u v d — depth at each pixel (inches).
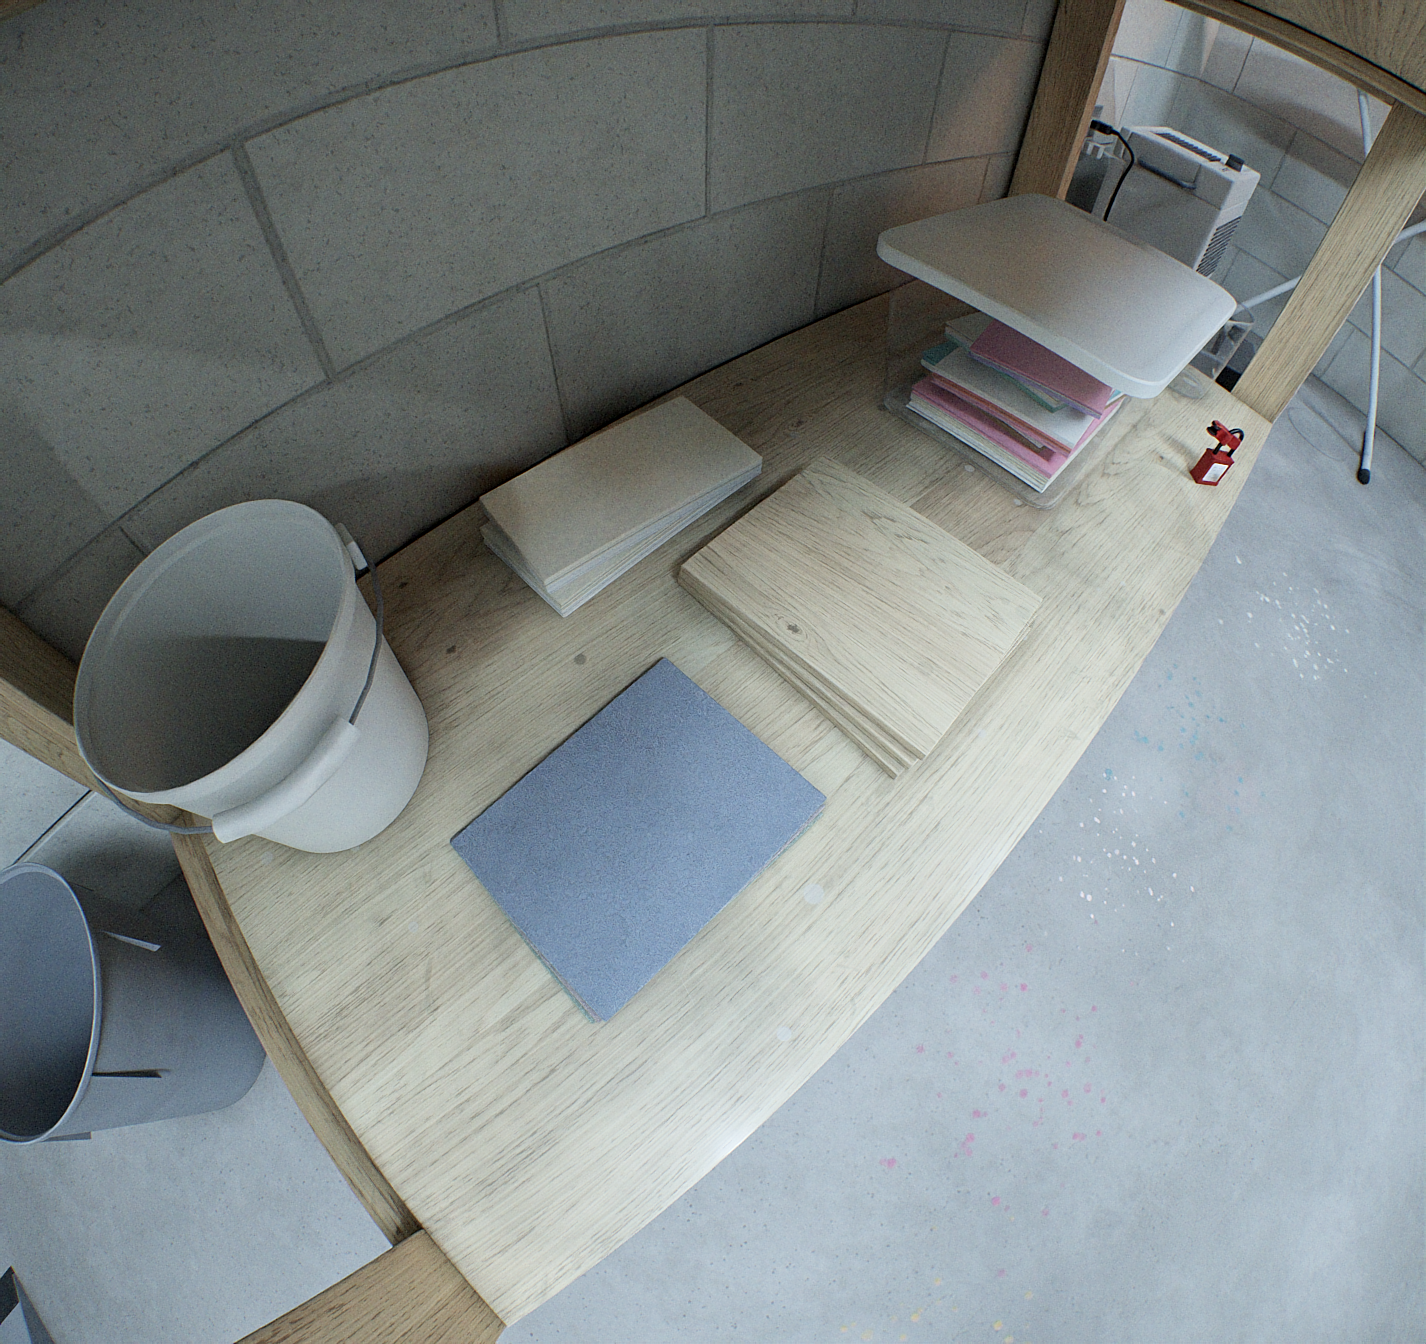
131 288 10.48
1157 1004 22.56
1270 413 29.94
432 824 17.75
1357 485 41.82
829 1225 18.88
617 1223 12.69
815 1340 16.47
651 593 21.94
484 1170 13.16
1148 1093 20.68
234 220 11.37
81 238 8.68
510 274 18.63
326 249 13.80
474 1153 13.36
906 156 26.45
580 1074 14.58
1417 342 39.26
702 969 16.05
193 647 15.37
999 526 24.03
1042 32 24.13
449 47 11.63
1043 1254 17.71
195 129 9.00
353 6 9.21
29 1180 15.35
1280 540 36.94
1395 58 6.10
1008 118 28.71
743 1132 13.96
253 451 16.29
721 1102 14.34
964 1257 17.94
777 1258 18.25
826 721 19.69
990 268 20.17
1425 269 34.22
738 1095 14.44
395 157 13.18
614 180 18.41
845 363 29.20
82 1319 12.51
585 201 18.36
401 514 22.43
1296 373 27.10
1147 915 24.55
